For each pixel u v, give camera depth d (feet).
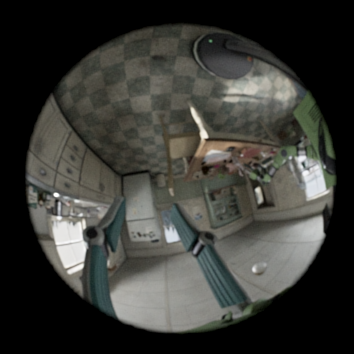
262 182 1.966
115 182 5.985
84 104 1.405
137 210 6.527
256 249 4.151
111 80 1.247
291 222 3.896
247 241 5.933
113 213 0.204
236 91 2.380
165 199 9.383
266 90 1.805
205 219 9.233
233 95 2.607
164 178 9.383
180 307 1.276
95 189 3.514
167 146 2.844
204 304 1.301
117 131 3.399
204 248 0.190
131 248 7.140
